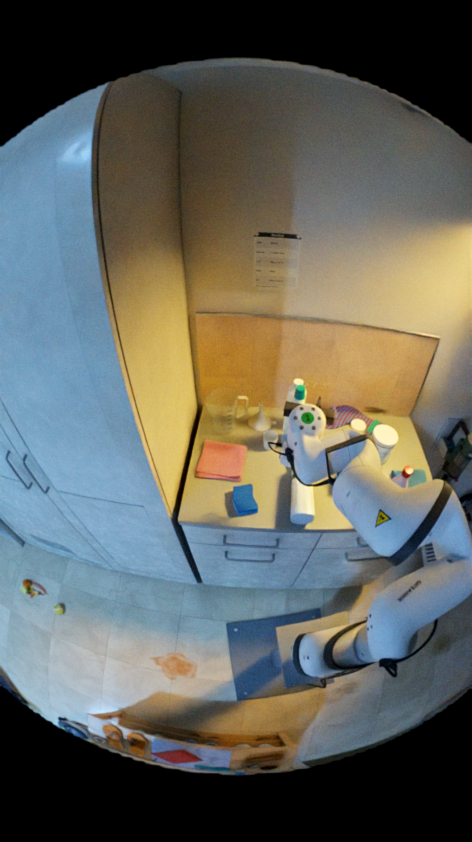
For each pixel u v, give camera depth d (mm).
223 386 1265
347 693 991
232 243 876
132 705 923
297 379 1118
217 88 423
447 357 1061
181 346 1012
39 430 724
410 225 732
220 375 1228
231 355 1160
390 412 1282
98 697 909
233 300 1019
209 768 326
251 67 293
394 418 1280
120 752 297
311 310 1018
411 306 944
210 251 899
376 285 916
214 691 1076
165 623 1392
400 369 1122
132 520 1017
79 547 1382
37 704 560
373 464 457
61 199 324
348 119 479
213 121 552
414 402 1228
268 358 1156
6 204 298
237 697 1039
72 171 288
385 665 225
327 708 926
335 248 850
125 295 536
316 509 971
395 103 297
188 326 1087
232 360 1175
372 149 557
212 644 1310
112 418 659
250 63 252
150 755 376
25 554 1583
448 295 876
